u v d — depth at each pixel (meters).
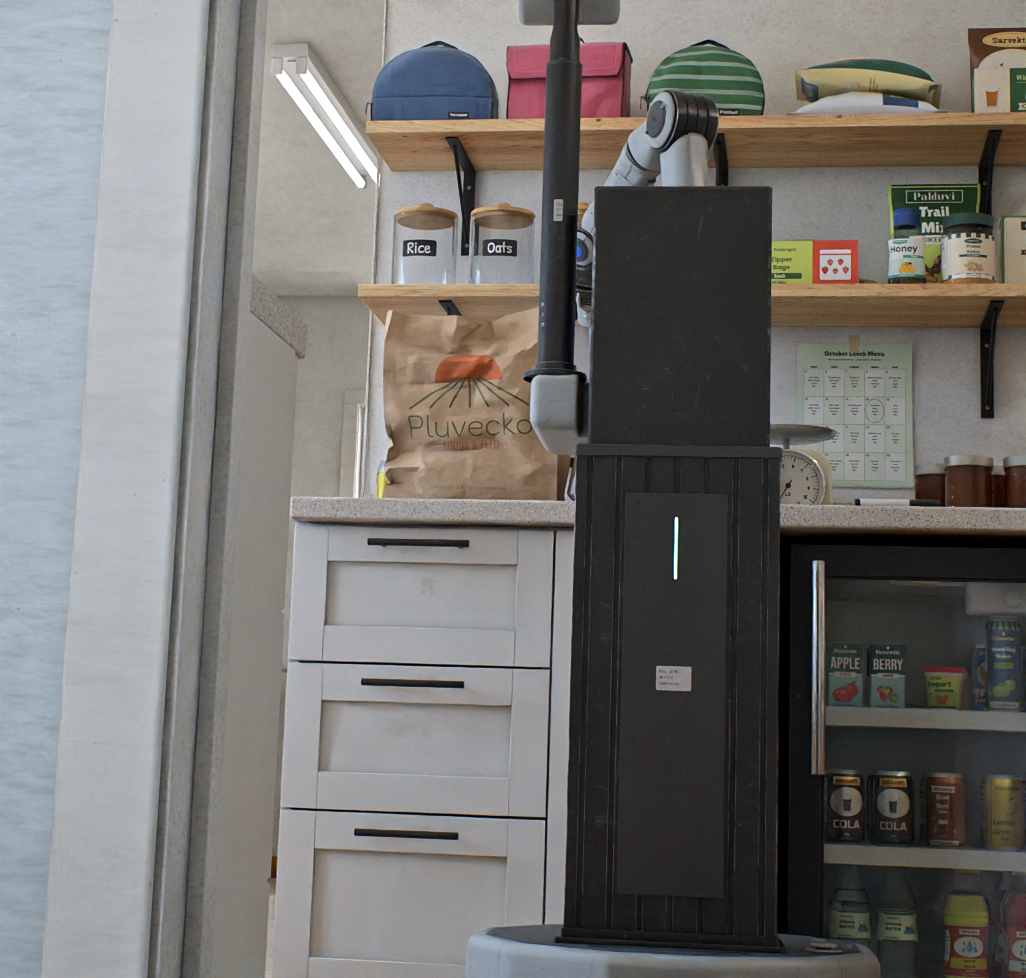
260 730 1.934
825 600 3.282
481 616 3.412
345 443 9.086
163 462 1.318
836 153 3.957
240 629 1.863
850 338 3.983
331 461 9.095
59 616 1.324
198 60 1.369
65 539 1.333
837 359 3.979
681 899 2.688
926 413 3.934
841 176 4.049
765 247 2.855
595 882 2.705
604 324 2.862
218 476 1.376
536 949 2.641
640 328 2.855
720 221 2.870
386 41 4.252
